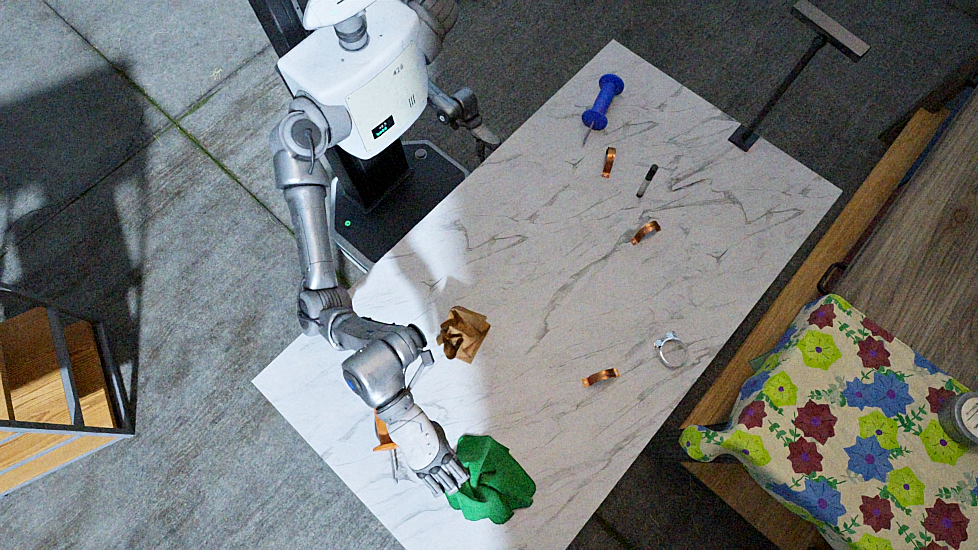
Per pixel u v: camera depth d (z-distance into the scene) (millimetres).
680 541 1716
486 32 2462
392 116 1257
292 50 1101
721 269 1240
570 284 1231
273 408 1876
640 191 1280
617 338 1185
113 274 2060
